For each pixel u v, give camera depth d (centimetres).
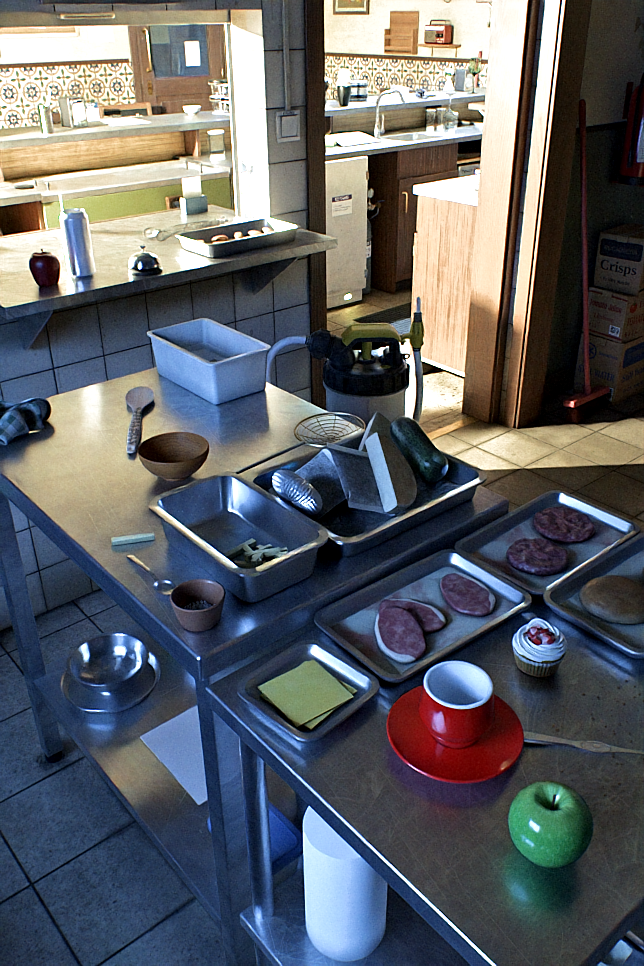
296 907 127.9
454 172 536.7
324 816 91.9
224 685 106.7
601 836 86.9
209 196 430.6
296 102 250.4
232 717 102.7
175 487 142.9
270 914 126.2
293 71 245.9
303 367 291.0
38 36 705.1
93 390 179.6
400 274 539.0
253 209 264.6
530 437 362.1
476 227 344.1
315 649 110.6
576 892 81.4
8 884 178.4
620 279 368.8
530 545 130.8
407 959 120.8
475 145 581.7
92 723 181.7
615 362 381.1
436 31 719.1
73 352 233.6
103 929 169.5
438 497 131.4
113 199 398.3
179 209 281.6
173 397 176.1
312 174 262.2
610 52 335.2
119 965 163.1
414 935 123.9
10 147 394.9
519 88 308.8
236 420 166.0
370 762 95.7
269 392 178.1
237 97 252.9
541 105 309.4
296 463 142.5
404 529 129.5
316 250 241.1
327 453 137.6
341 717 99.3
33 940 167.6
